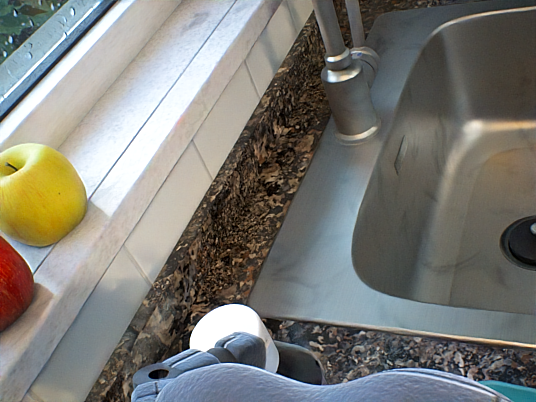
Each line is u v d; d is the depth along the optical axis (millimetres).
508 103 935
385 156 726
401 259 767
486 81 923
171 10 772
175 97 615
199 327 299
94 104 660
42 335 445
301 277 621
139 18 719
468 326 524
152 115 604
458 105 942
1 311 430
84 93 647
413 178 816
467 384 127
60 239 506
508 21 855
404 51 855
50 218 484
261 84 801
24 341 435
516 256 790
